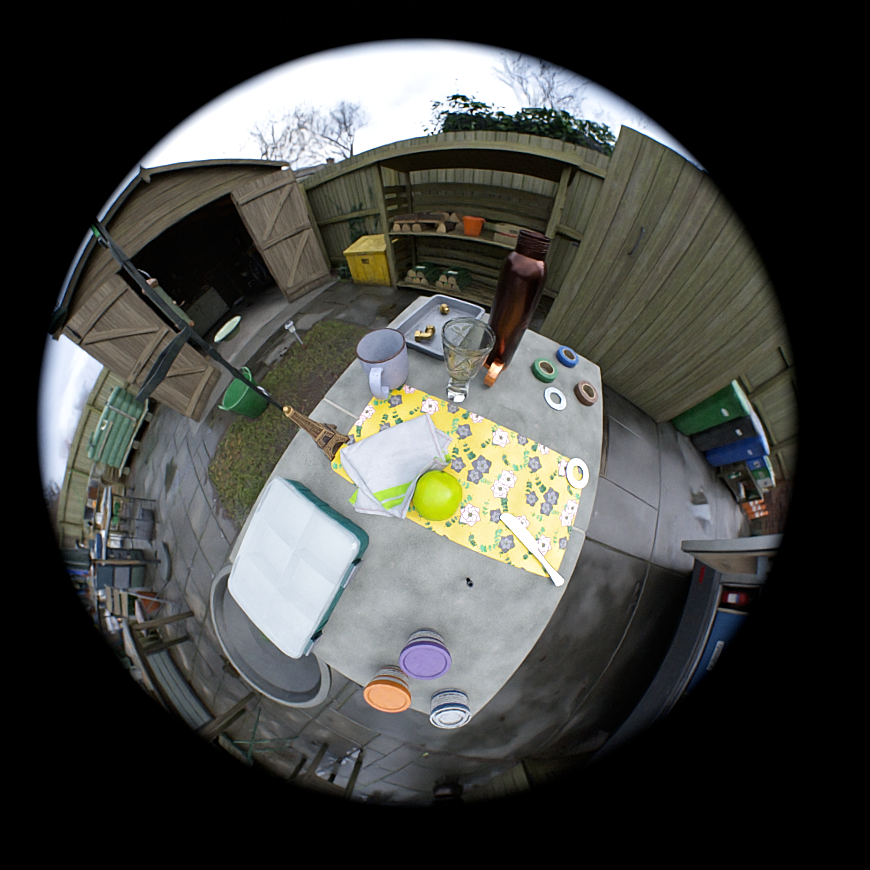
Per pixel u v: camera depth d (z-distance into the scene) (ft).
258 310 7.905
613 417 3.613
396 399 1.126
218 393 5.105
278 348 5.649
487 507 0.833
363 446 0.921
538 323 5.276
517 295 0.666
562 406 1.028
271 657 0.651
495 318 0.858
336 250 7.628
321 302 6.787
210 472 3.664
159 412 5.644
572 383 1.115
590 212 2.028
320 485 0.938
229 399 3.779
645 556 1.947
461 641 0.544
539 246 0.457
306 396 4.495
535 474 0.876
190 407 4.117
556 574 0.617
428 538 0.801
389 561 0.760
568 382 1.121
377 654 0.521
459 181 3.083
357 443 0.941
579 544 0.685
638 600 1.485
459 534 0.790
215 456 3.913
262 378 5.033
